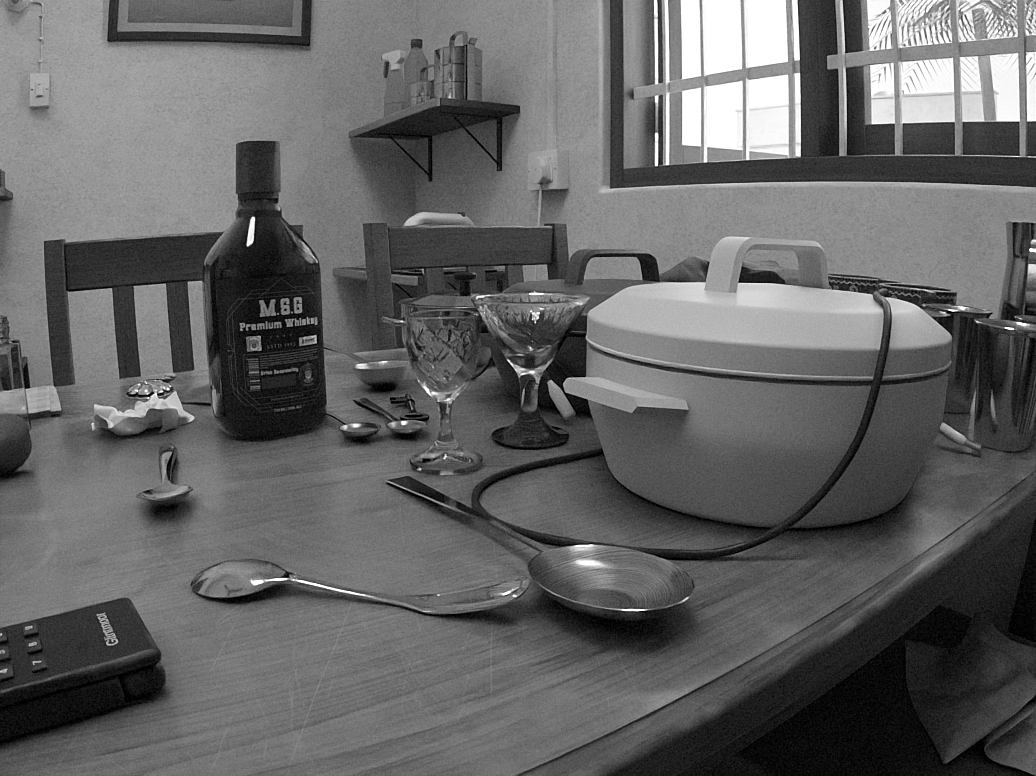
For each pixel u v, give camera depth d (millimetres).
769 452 333
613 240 1499
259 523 365
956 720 541
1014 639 704
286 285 500
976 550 345
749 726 234
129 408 606
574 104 1544
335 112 2073
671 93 1473
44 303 1700
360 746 199
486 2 1790
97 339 1808
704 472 355
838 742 579
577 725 212
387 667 242
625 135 1473
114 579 291
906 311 353
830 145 1095
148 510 374
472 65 1653
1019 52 772
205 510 379
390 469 457
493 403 636
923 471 443
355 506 393
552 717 216
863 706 628
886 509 365
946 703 583
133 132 1748
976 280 857
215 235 1017
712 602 288
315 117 2041
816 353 318
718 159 1533
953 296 688
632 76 1454
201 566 312
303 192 2072
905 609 296
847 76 1068
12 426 414
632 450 388
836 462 331
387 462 471
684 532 360
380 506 394
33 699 180
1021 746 506
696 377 342
